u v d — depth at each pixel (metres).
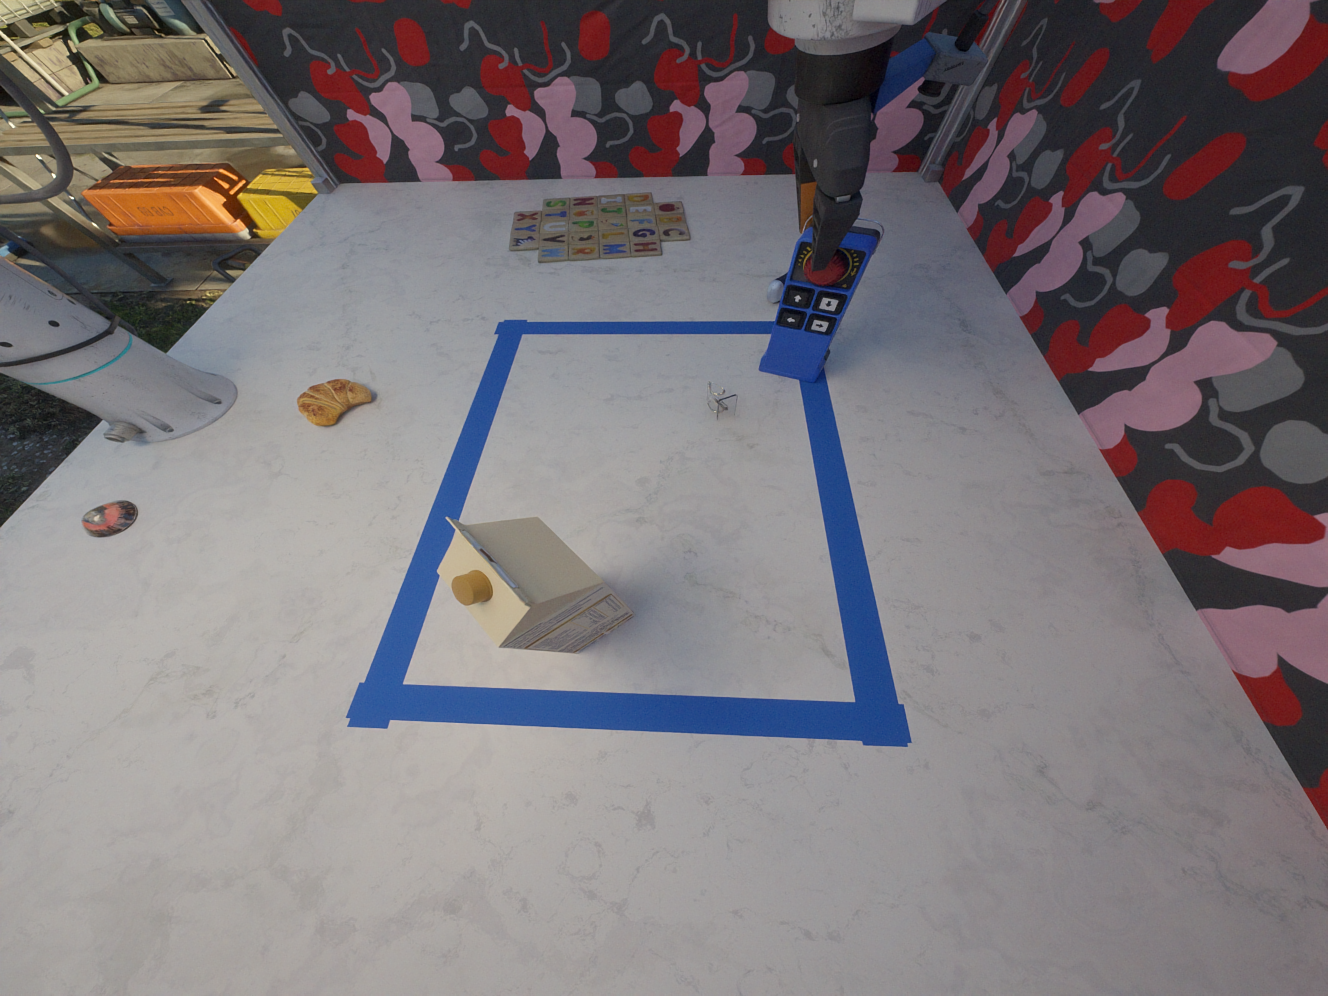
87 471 0.572
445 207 0.917
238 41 0.763
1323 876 0.327
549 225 0.854
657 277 0.760
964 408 0.580
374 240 0.856
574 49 0.762
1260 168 0.392
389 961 0.319
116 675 0.434
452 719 0.402
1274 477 0.377
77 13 4.111
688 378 0.627
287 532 0.514
